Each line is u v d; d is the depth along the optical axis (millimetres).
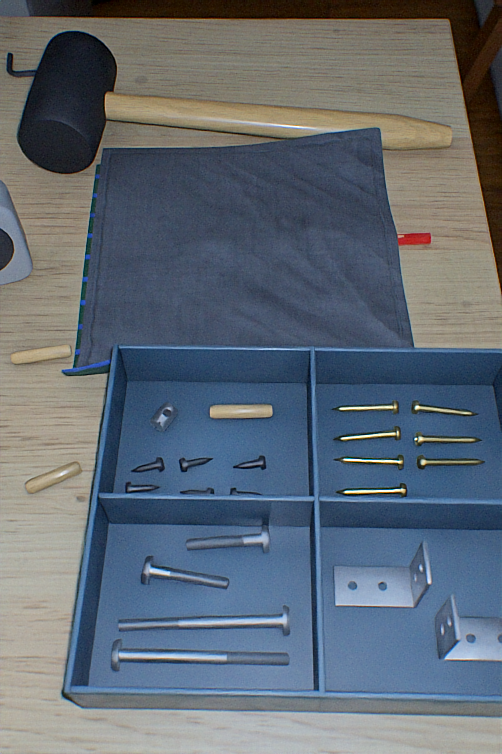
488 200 1547
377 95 591
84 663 351
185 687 359
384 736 351
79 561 396
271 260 496
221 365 432
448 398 442
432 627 373
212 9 1902
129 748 349
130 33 636
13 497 415
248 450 425
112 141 566
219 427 433
